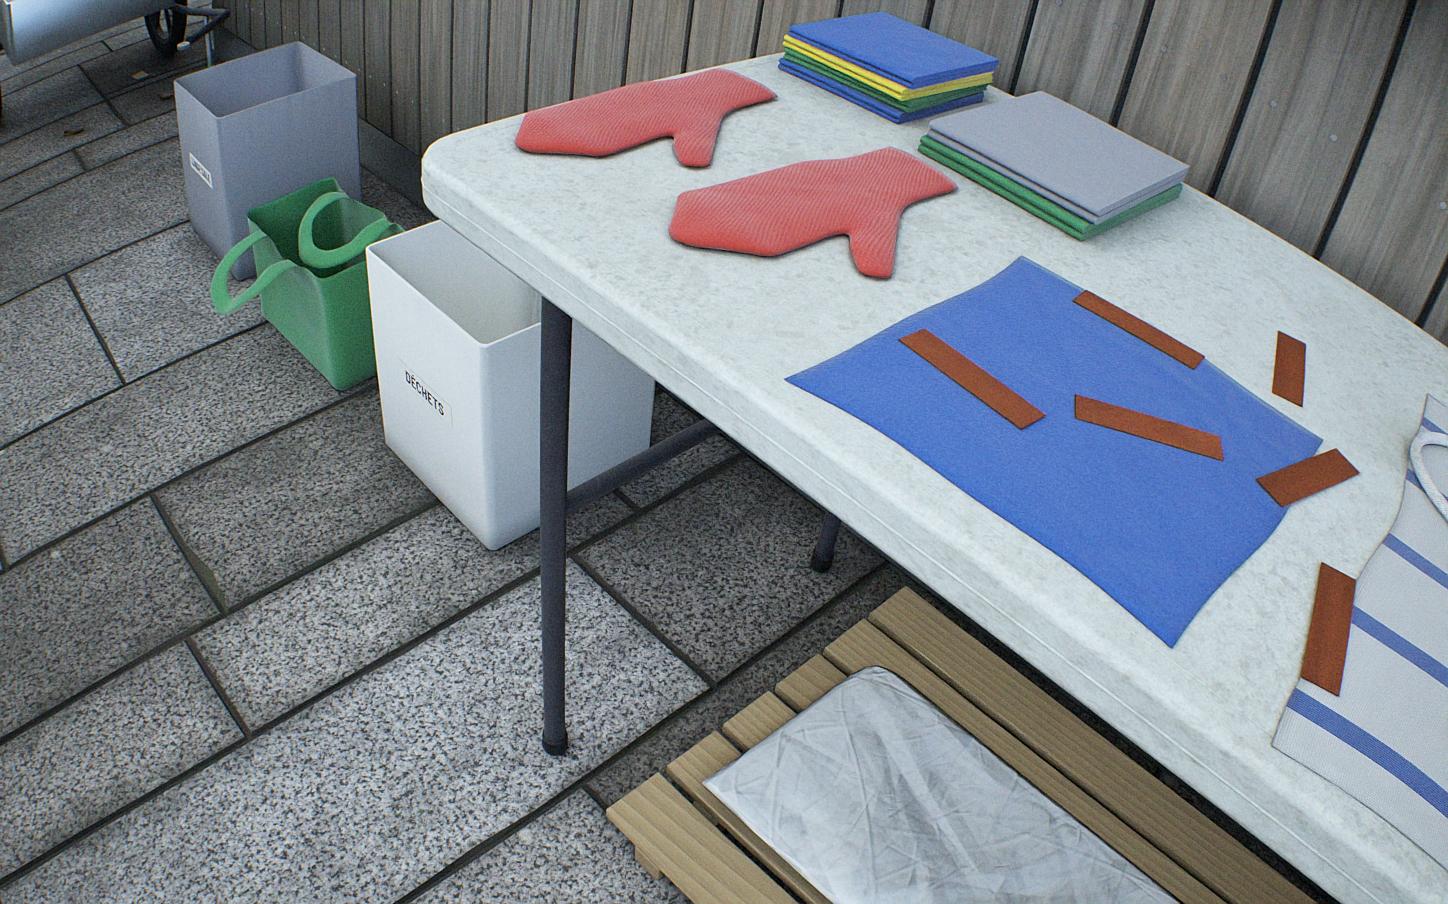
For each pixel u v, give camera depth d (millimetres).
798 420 574
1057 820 1181
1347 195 834
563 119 800
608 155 783
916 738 1244
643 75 1455
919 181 801
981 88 972
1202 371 669
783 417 578
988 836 1151
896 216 756
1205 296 755
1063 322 687
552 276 681
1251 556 539
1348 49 763
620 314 643
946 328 658
